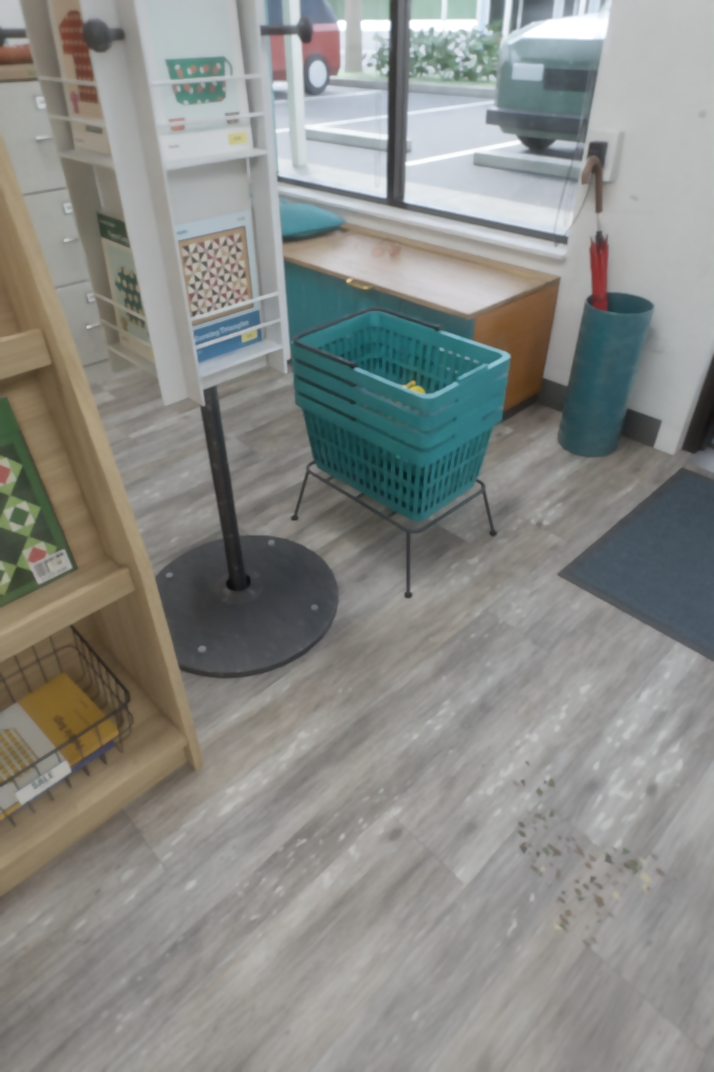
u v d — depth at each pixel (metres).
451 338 1.542
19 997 0.945
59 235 2.208
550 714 1.317
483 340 1.942
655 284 1.893
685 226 1.770
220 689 1.374
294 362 1.539
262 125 0.948
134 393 2.461
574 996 0.939
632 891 1.050
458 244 2.322
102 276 1.096
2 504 0.881
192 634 1.458
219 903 1.042
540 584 1.616
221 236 1.019
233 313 1.096
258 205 1.031
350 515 1.847
